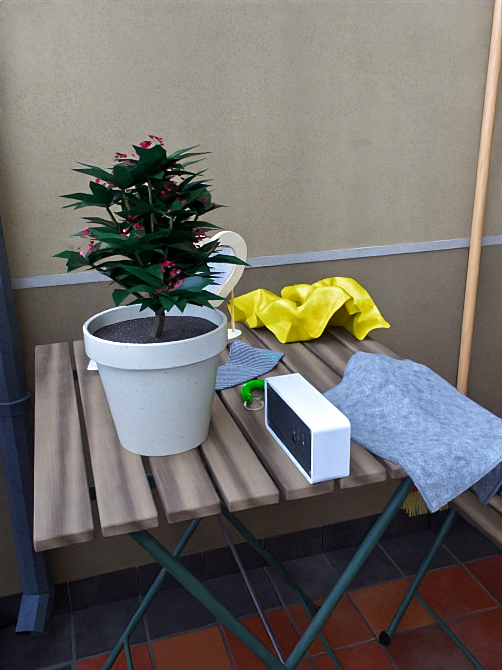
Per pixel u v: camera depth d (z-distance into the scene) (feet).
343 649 4.548
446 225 4.903
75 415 2.868
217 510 2.211
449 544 5.595
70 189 4.013
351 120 4.420
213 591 5.103
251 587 3.348
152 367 2.283
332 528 5.458
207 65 4.030
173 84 4.005
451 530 5.778
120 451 2.550
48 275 4.127
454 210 4.883
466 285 5.015
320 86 4.284
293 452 2.437
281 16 4.074
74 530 2.080
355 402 2.792
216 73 4.061
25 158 3.884
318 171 4.462
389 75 4.403
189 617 4.853
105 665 4.293
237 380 3.165
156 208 2.301
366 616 4.827
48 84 3.800
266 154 4.315
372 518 5.557
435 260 4.958
